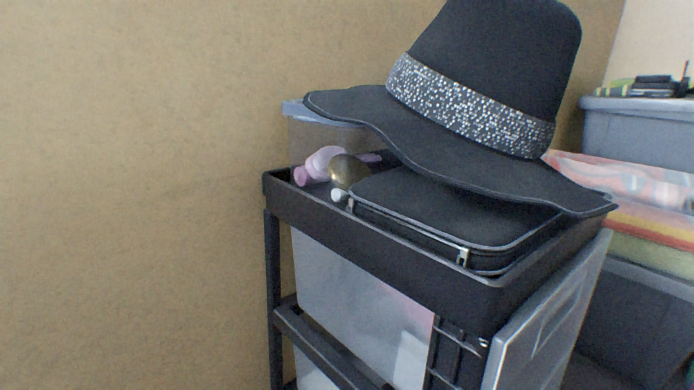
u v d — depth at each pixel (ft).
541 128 1.081
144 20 1.249
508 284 0.863
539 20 0.997
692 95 4.038
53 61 1.120
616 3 4.625
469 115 1.053
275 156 1.779
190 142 1.478
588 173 3.204
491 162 1.041
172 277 1.598
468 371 0.976
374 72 2.070
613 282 3.090
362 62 1.986
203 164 1.543
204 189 1.579
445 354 1.025
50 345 1.347
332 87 1.895
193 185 1.540
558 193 1.062
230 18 1.442
